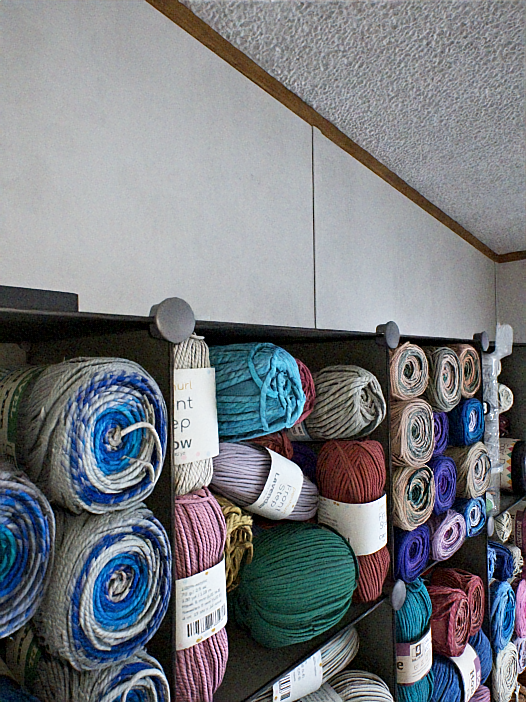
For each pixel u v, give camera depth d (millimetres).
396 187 1318
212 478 411
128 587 299
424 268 1445
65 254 641
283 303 965
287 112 990
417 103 1006
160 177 756
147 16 747
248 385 411
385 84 954
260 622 410
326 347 606
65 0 652
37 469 283
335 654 519
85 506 275
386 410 542
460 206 1496
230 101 872
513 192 1382
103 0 693
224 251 851
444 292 1549
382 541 513
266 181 937
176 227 776
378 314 1239
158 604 306
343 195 1134
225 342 664
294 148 1004
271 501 447
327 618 435
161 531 308
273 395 396
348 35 830
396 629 545
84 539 273
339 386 504
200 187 815
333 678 529
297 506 486
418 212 1425
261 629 411
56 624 265
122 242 704
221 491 433
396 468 567
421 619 561
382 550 513
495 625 750
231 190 868
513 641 834
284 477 457
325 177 1083
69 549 271
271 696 467
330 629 464
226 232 856
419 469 567
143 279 728
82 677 285
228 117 867
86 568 270
